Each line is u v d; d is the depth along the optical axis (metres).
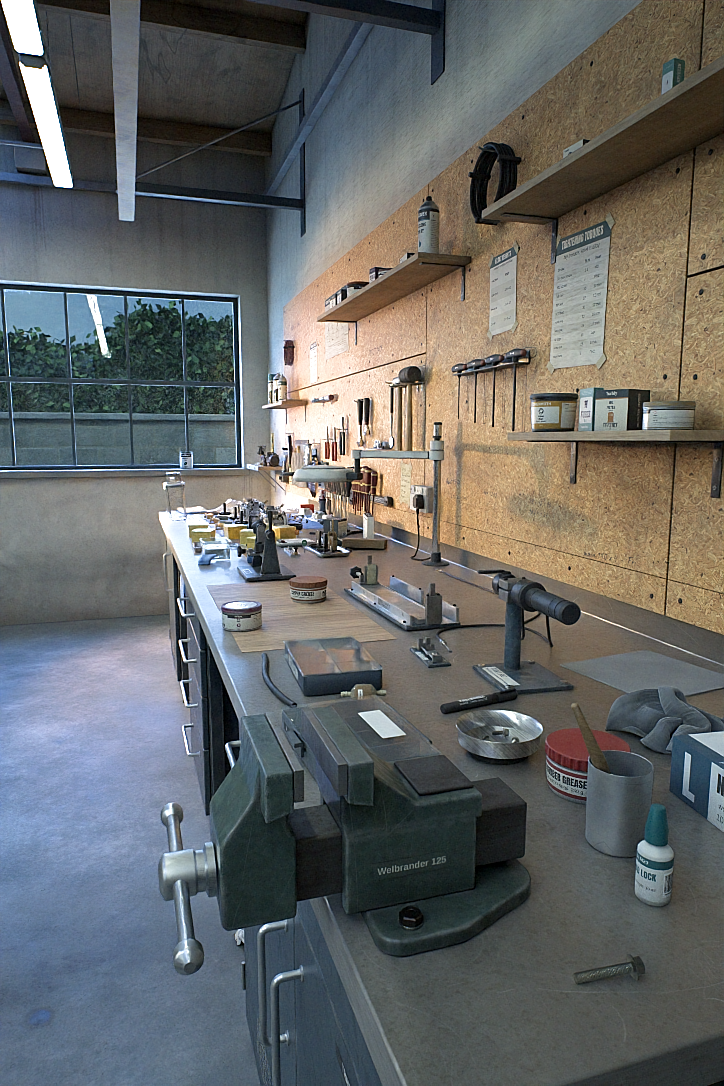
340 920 0.616
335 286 3.521
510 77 1.962
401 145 2.727
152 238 5.079
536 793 0.837
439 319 2.384
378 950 0.579
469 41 2.176
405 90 2.666
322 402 3.831
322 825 0.615
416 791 0.620
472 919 0.594
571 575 1.730
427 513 2.554
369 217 3.110
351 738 0.605
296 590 1.797
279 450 5.187
